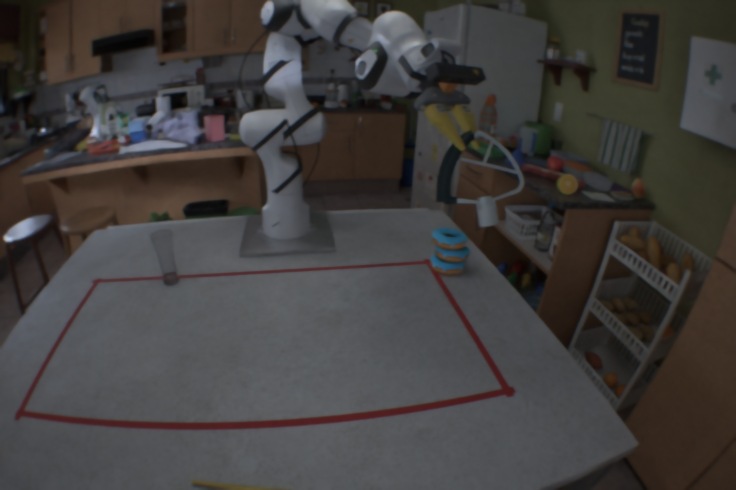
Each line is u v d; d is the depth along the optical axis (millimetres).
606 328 1636
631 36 1294
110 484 421
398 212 1409
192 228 1228
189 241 1141
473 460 527
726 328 743
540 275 2194
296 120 997
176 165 1929
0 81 2129
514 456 528
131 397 583
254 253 1068
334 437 564
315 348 751
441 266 1009
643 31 1213
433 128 2334
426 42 632
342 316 849
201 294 891
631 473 1108
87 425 505
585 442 538
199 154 1689
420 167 2639
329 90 3188
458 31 1808
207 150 1690
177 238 1157
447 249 989
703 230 1129
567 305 1560
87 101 1890
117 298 845
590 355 1544
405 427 587
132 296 859
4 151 2291
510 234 1776
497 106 2059
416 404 632
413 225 1309
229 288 922
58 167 1505
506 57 1914
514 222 1827
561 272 1448
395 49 646
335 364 714
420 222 1336
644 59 1261
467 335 803
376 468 516
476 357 741
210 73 3308
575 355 1574
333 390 655
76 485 399
